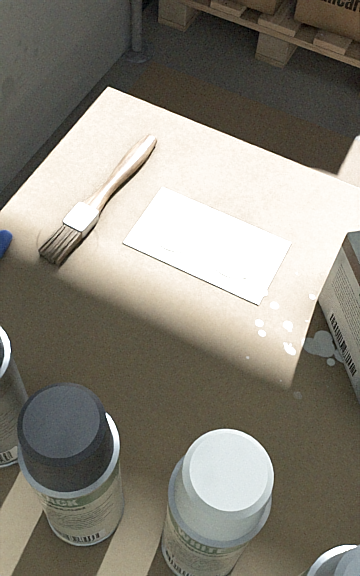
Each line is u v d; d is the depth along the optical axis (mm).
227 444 385
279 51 2032
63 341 643
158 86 2004
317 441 601
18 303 664
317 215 741
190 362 638
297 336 658
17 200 733
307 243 720
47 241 690
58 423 387
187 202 741
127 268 692
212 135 800
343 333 630
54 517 475
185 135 798
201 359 640
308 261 707
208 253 706
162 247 707
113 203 737
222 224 727
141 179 758
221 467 377
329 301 651
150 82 2012
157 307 668
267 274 695
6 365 457
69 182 750
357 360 609
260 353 646
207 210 737
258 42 2043
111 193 737
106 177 757
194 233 718
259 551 549
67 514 452
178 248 707
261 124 1938
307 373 637
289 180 767
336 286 628
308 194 757
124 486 572
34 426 385
